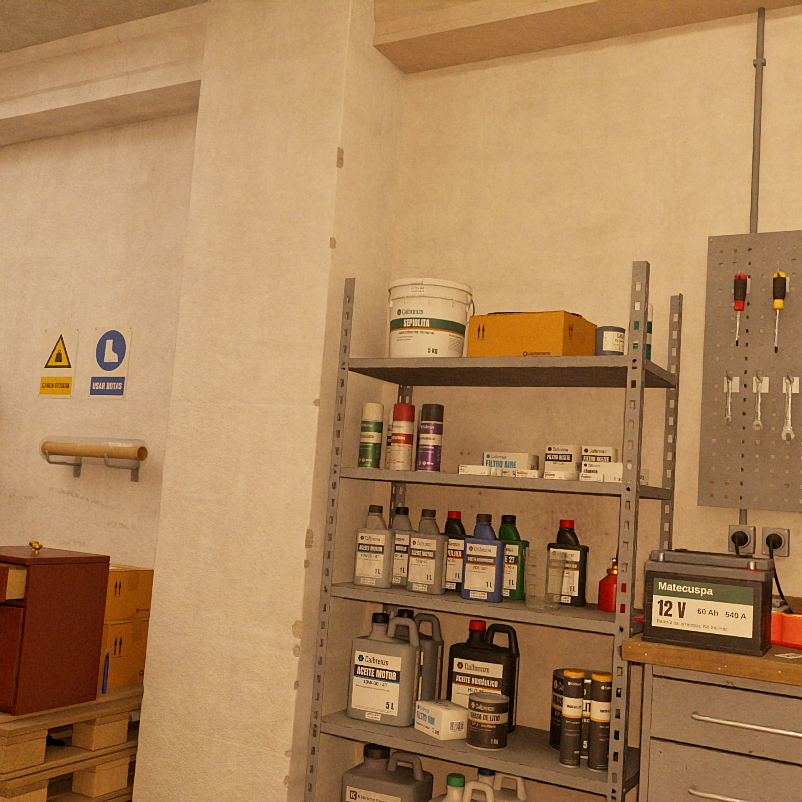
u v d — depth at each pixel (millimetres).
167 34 3530
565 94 3002
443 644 2871
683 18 2803
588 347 2694
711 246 2674
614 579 2552
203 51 3472
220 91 3219
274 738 2800
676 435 2685
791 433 2469
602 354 2490
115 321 3851
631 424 2771
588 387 2848
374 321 3147
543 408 2910
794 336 2538
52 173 4149
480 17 2924
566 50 3019
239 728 2865
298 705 2799
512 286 3010
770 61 2703
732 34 2766
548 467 2711
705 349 2648
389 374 2861
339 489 2976
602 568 2761
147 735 3034
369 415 2786
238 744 2859
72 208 4059
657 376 2505
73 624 2953
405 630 2886
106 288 3899
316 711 2719
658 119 2843
